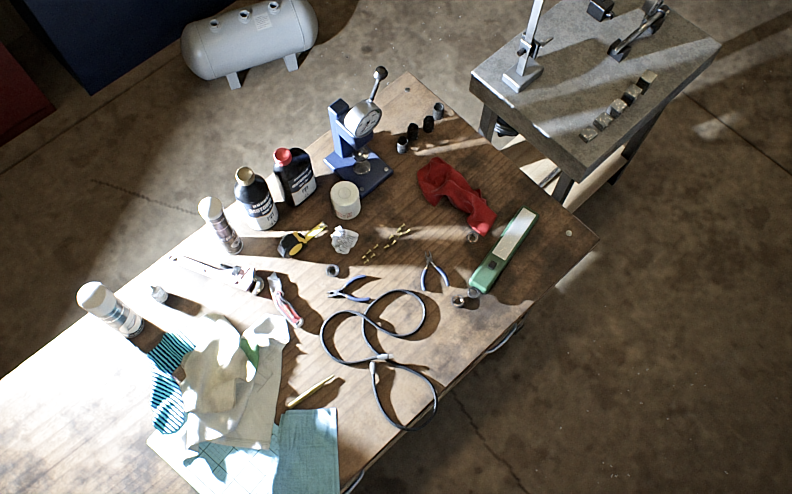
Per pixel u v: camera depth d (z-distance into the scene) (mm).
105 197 2831
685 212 2814
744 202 2834
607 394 2512
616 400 2504
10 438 1574
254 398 1609
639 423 2471
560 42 2066
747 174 2888
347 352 1658
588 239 1782
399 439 2444
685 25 2094
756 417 2481
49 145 2930
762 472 2404
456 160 1876
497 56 2044
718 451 2432
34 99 2856
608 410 2489
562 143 1923
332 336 1674
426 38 3171
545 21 2098
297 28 2867
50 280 2682
